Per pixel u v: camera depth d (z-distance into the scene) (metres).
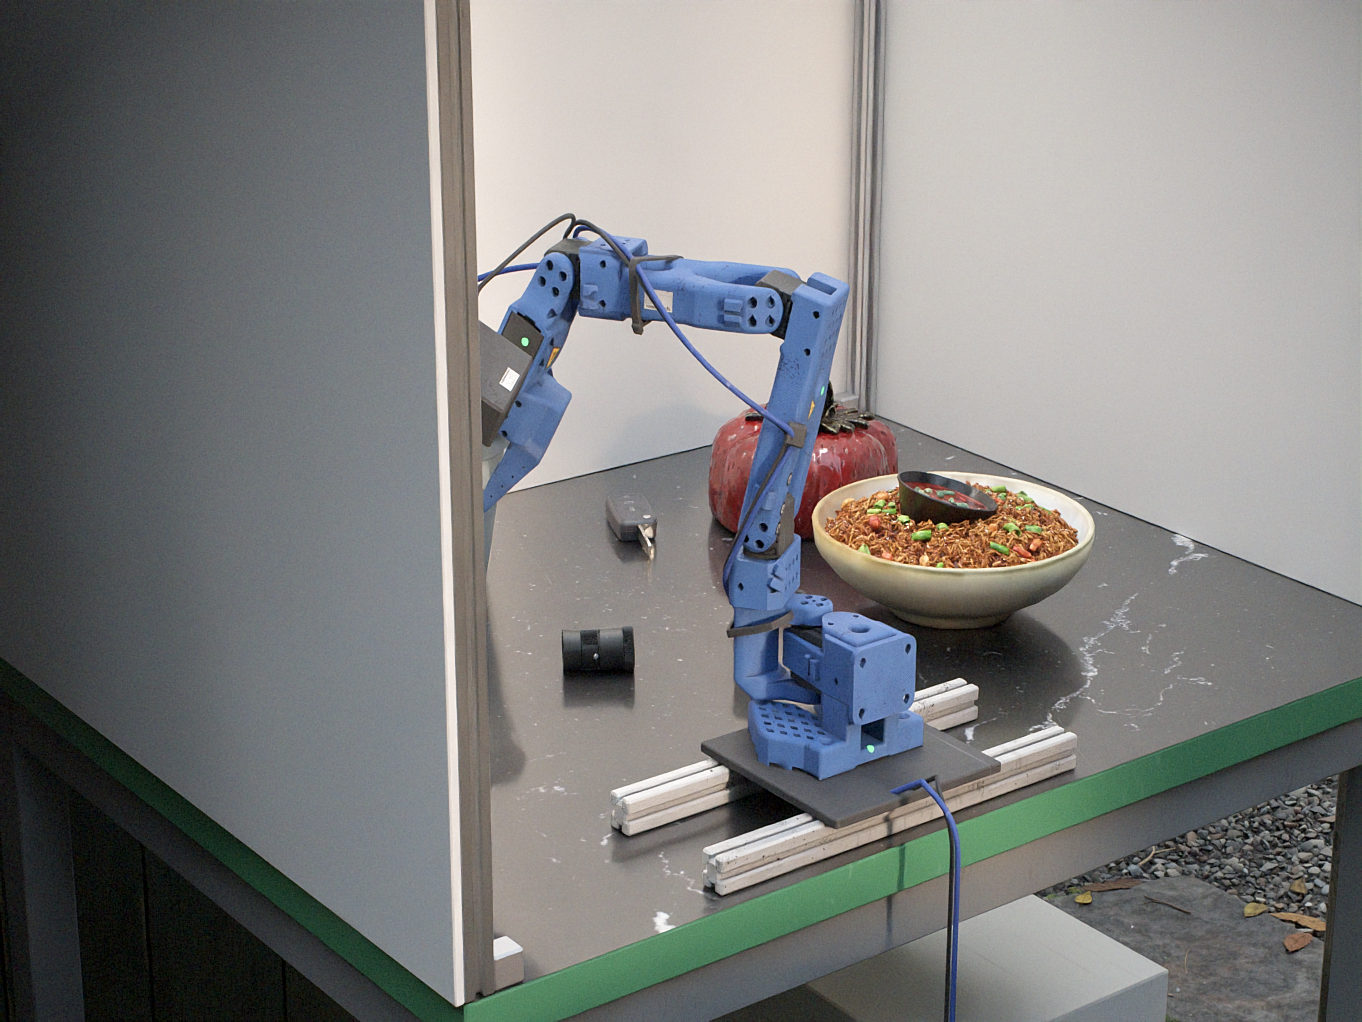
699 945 1.560
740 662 1.700
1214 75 2.033
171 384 1.583
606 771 1.732
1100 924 3.430
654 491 2.224
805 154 2.317
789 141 2.303
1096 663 1.910
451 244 1.329
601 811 1.679
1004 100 2.215
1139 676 1.890
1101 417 2.196
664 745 1.770
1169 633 1.963
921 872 1.664
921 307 2.345
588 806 1.685
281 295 1.456
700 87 2.228
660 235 2.242
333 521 1.460
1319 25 1.947
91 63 1.582
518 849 1.630
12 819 1.967
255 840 1.615
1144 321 2.138
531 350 1.660
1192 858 3.630
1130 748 1.780
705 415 2.322
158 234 1.558
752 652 1.701
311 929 1.592
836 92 2.321
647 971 1.539
